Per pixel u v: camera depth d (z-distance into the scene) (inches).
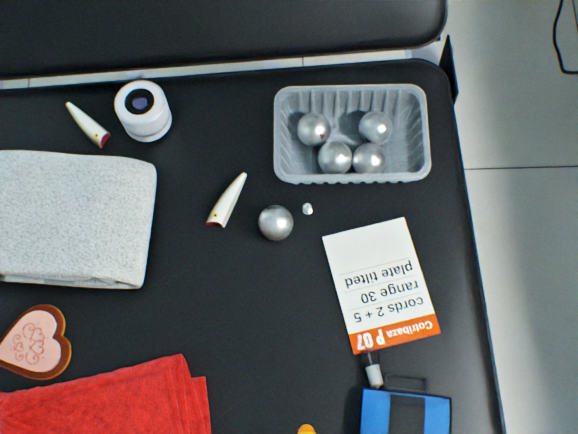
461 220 36.08
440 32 39.24
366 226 35.83
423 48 42.74
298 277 35.25
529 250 56.44
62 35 38.64
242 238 36.03
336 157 35.46
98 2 37.91
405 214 36.13
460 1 64.55
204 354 34.18
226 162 37.49
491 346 34.19
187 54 39.25
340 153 35.50
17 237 34.55
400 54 62.93
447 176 36.79
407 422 31.26
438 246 35.50
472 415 32.72
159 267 35.70
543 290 55.32
